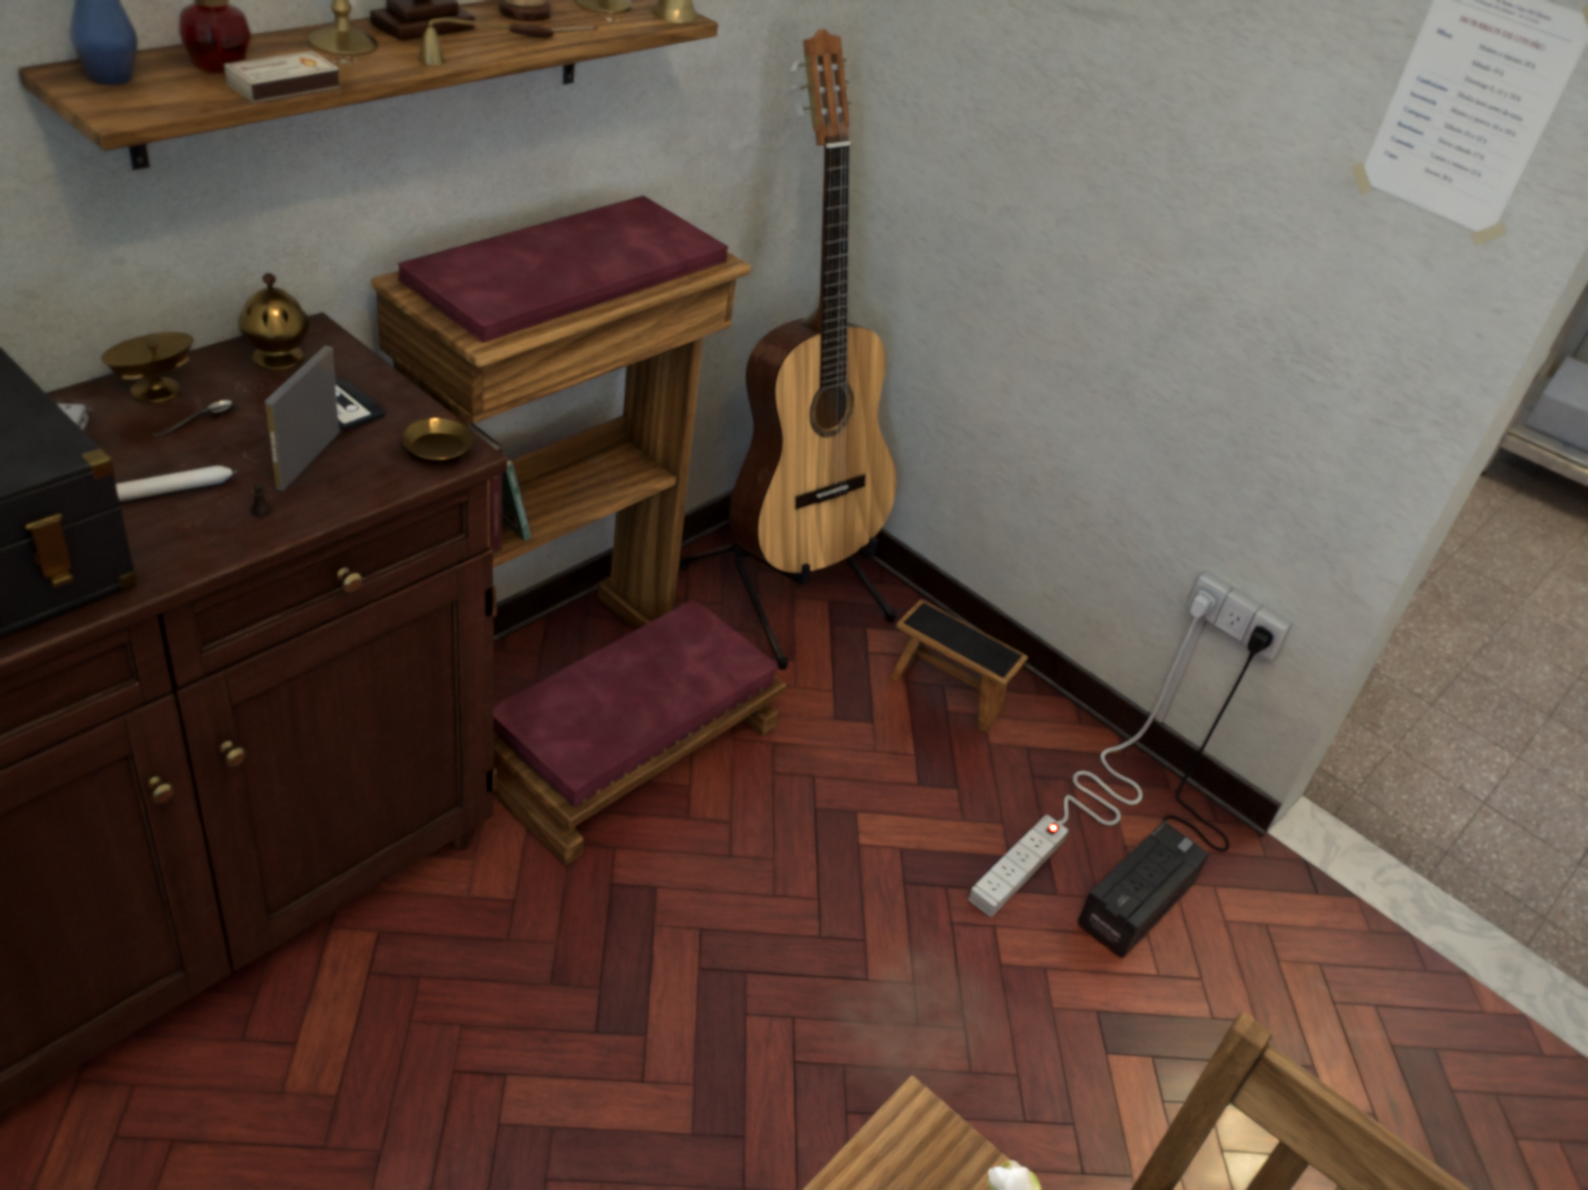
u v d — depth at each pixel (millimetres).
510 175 2130
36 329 1704
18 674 1432
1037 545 2745
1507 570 3452
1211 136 2164
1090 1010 2251
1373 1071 2246
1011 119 2405
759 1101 2036
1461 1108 2218
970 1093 2100
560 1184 1895
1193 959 2363
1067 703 2814
